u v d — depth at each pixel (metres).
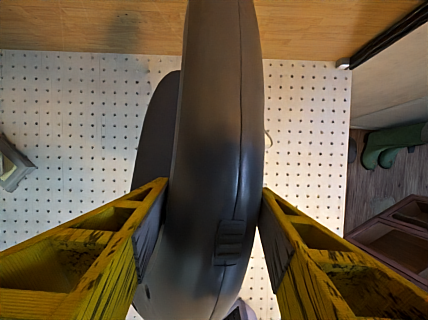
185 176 0.055
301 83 0.398
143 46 0.363
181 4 0.264
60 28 0.319
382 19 0.281
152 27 0.311
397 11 0.265
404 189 1.232
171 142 0.131
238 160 0.053
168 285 0.058
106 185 0.401
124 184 0.401
